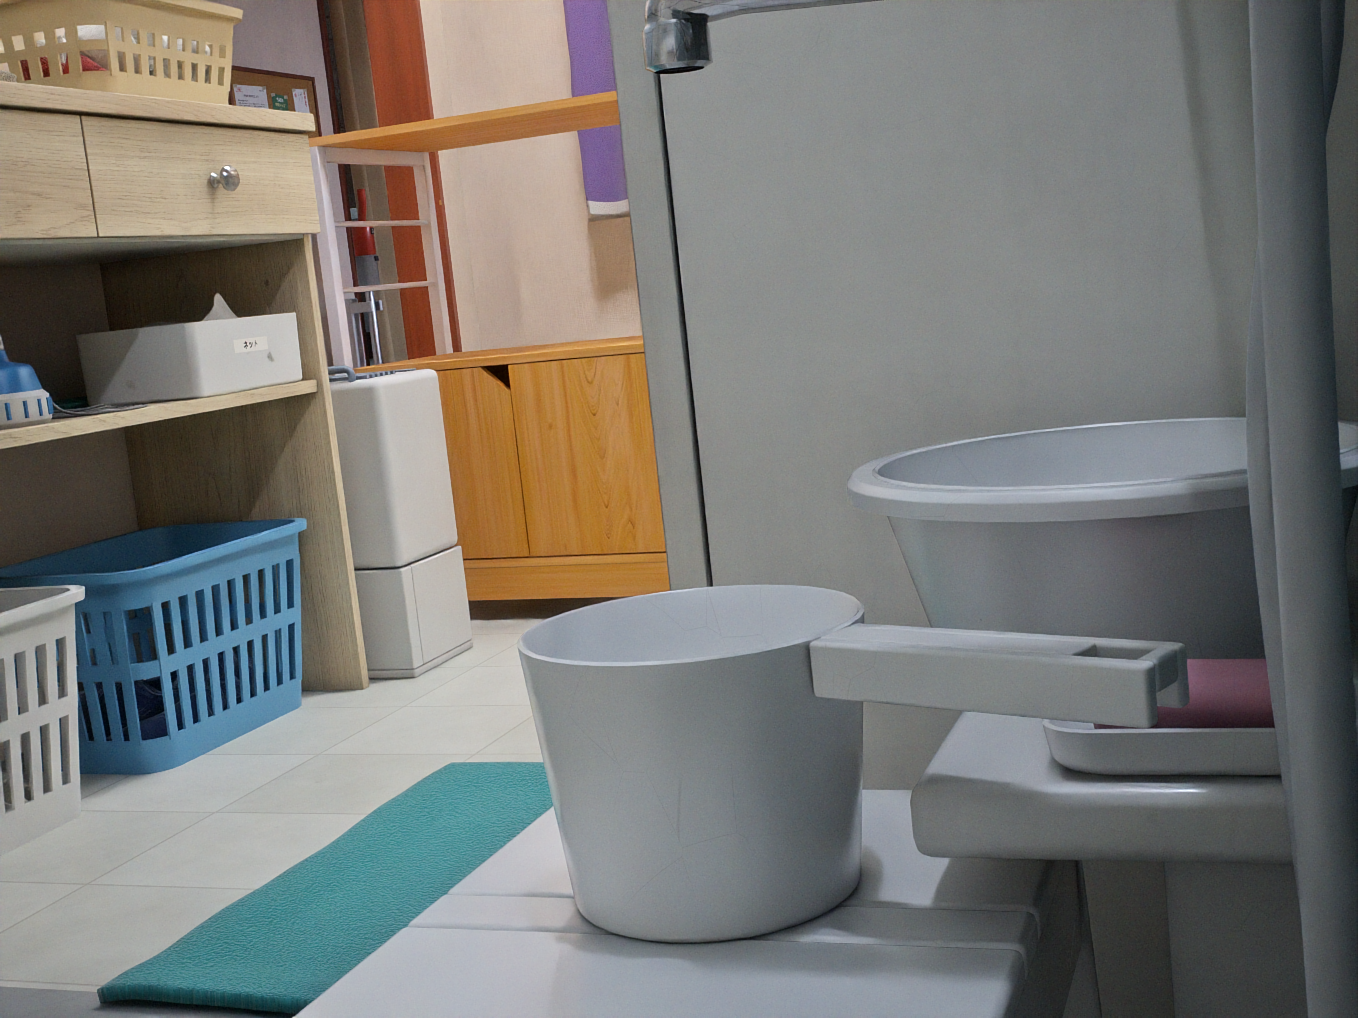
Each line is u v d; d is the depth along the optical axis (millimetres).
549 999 614
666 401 1042
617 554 2840
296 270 2444
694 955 640
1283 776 537
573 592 2882
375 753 2149
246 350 2300
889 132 974
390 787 1989
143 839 1887
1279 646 526
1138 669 550
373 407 2509
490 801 1863
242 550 2305
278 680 2494
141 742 2156
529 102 3635
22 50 2119
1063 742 624
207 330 2220
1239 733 599
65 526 2462
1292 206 344
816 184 993
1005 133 952
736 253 1016
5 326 2369
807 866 653
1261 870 626
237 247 2471
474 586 2955
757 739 633
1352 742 356
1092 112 935
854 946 633
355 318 6588
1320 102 343
